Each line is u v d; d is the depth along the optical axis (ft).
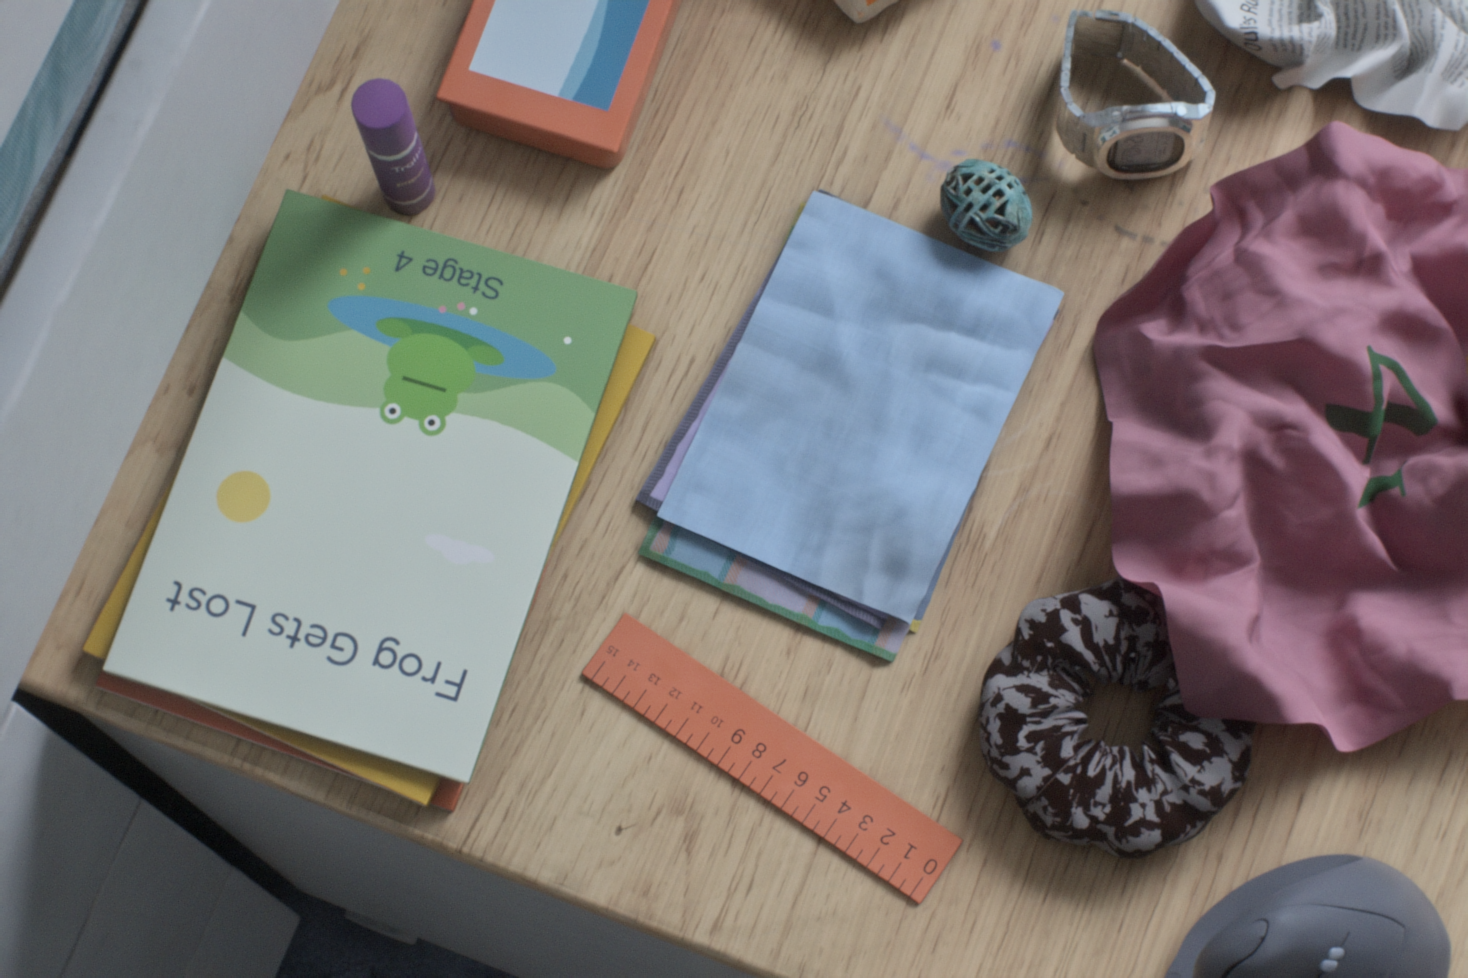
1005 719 3.490
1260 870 3.529
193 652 3.558
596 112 3.711
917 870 3.525
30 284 3.160
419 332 3.668
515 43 3.738
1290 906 3.278
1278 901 3.294
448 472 3.617
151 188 3.292
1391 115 3.796
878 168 3.784
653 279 3.746
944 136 3.796
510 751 3.580
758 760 3.564
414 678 3.546
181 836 4.453
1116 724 3.580
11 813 3.620
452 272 3.689
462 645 3.557
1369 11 3.749
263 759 3.581
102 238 3.200
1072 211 3.765
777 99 3.813
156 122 3.231
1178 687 3.496
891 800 3.549
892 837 3.536
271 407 3.643
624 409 3.699
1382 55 3.724
